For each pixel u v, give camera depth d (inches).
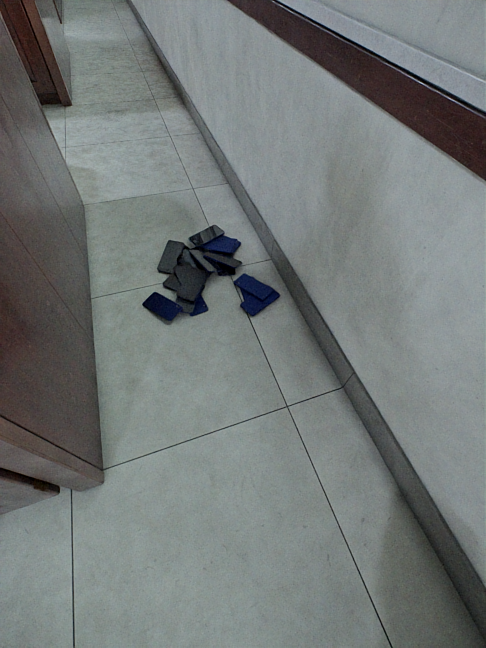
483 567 23.75
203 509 29.55
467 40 15.91
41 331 25.13
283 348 40.62
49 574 26.25
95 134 73.37
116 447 32.47
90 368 35.41
